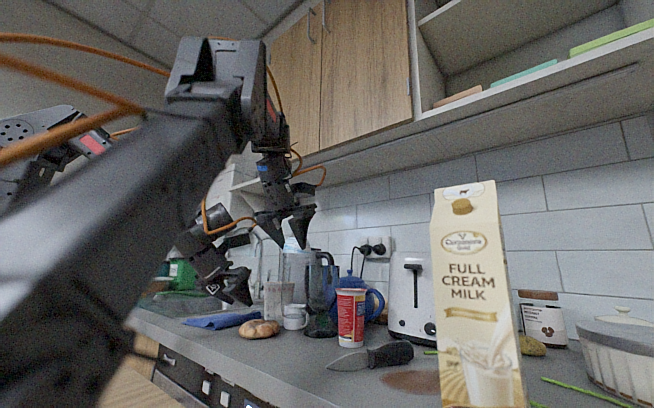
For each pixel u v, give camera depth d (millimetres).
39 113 457
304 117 899
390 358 409
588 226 624
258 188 1311
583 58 459
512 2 654
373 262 973
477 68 848
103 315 103
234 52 295
